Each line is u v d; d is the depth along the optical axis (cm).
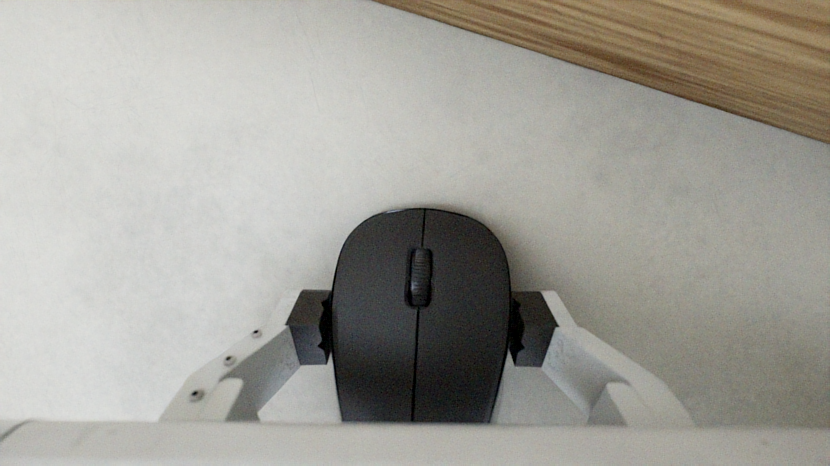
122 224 12.2
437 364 8.2
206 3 11.1
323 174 11.4
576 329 8.3
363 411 8.4
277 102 11.2
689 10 6.8
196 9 11.1
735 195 10.4
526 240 11.0
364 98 11.0
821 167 10.1
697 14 6.9
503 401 11.7
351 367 8.6
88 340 12.8
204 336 12.4
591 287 11.0
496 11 9.0
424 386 8.2
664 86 9.8
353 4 10.7
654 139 10.4
